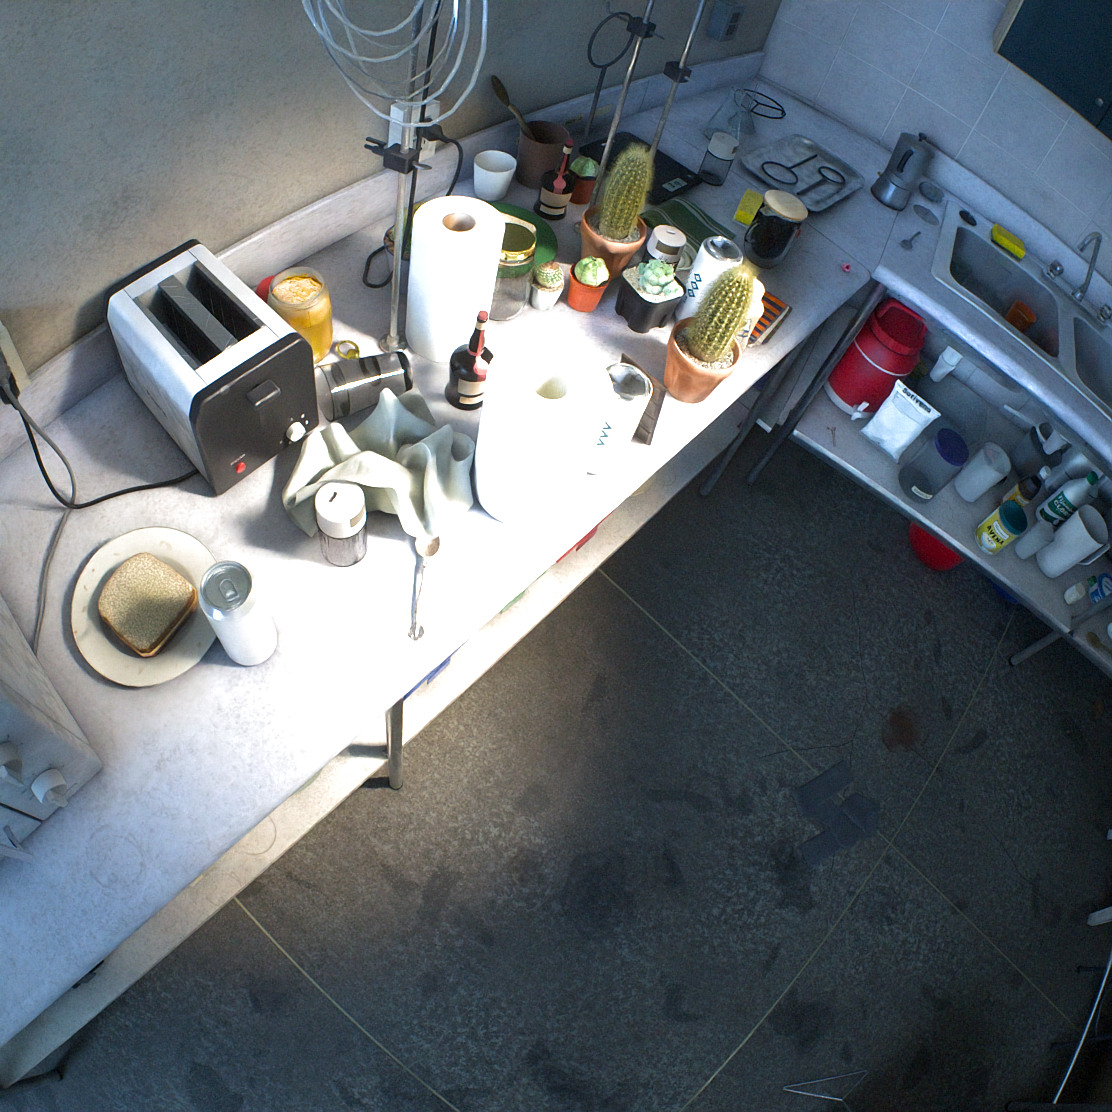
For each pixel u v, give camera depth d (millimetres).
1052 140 1390
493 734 1779
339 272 1153
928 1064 1505
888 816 1830
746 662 1969
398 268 960
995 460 1987
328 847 1595
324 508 835
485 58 1092
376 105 1016
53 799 633
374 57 927
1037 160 1469
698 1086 1449
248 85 808
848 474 1944
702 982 1575
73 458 930
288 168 991
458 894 1597
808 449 1963
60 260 783
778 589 2086
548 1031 1478
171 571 849
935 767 1916
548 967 1549
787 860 1741
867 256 1437
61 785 652
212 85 763
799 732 1902
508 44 1099
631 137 1451
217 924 1463
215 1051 1320
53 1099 1137
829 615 2077
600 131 1473
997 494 1988
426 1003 1469
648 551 2070
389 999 1460
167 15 619
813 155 1591
